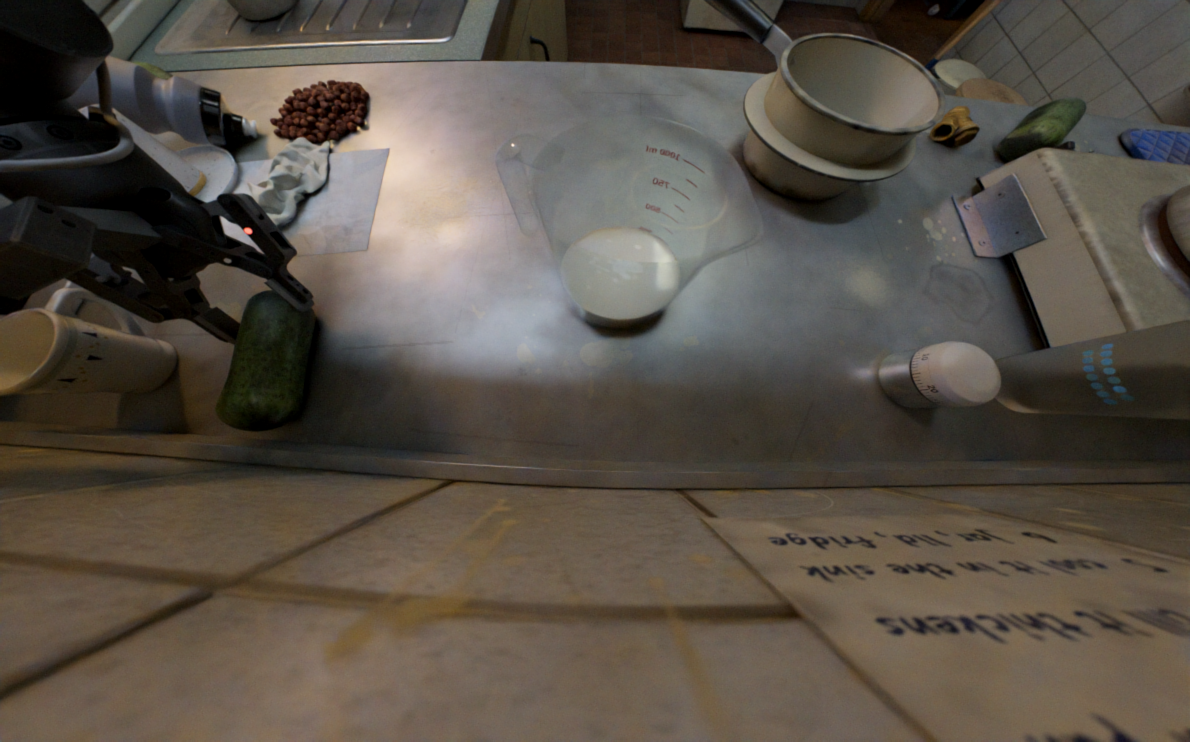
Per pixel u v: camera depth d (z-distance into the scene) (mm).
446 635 59
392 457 212
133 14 399
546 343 284
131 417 258
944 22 1915
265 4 414
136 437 212
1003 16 1153
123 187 164
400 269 303
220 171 333
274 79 387
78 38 129
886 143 243
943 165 359
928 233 328
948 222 333
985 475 209
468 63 395
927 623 61
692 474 208
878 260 315
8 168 116
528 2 703
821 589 76
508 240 313
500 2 446
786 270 309
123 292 199
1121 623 58
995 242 319
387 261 306
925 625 60
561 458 257
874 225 328
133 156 170
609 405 270
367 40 405
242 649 50
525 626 63
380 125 360
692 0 1588
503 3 460
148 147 273
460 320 289
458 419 264
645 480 207
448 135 355
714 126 365
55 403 260
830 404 272
